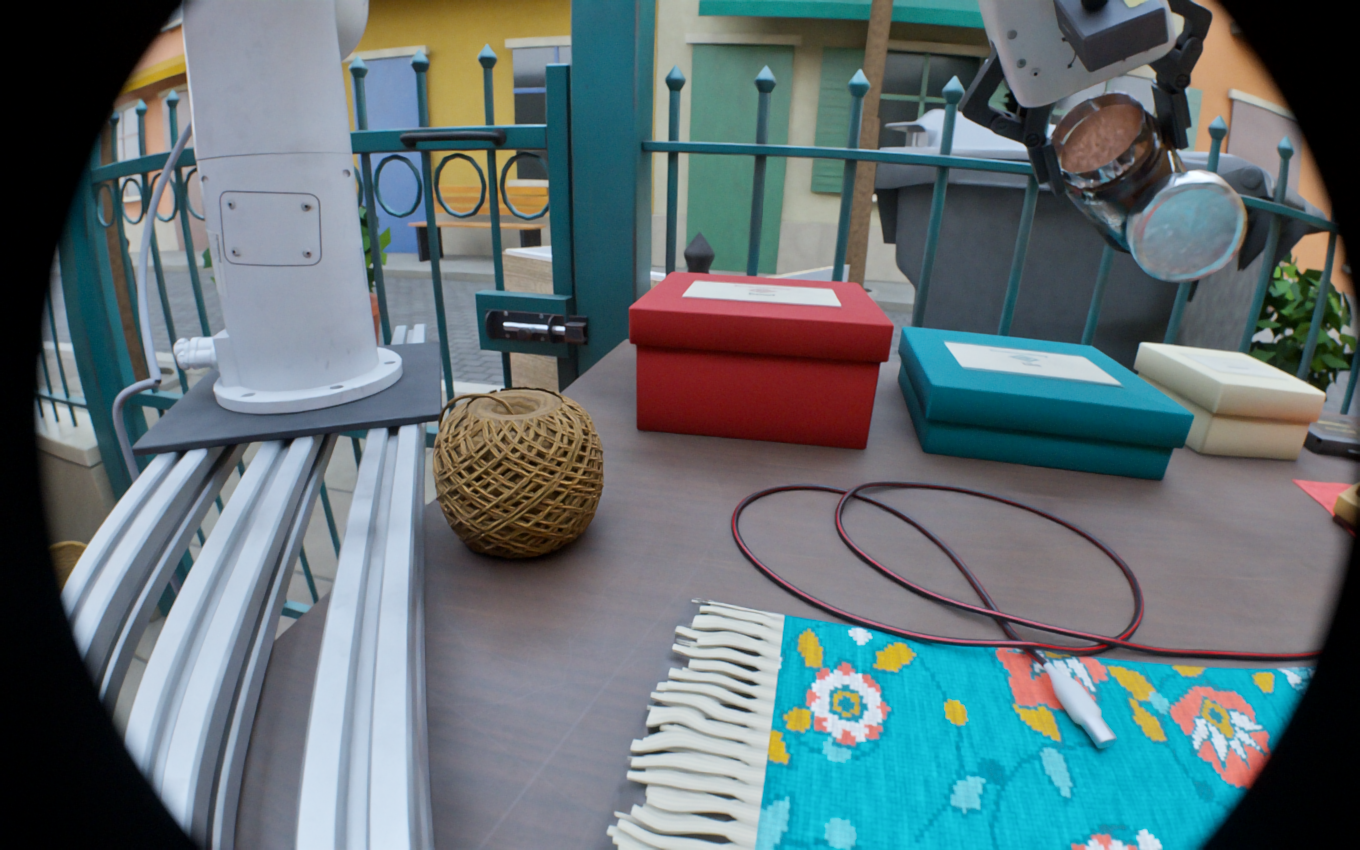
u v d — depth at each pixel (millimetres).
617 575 270
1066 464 391
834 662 221
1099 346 1035
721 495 343
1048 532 317
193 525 272
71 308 907
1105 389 397
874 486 355
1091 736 181
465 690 203
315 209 325
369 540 236
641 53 623
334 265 345
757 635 235
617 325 731
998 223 1154
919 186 1305
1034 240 1094
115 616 185
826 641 233
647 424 425
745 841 154
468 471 250
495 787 168
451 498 255
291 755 169
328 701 158
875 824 160
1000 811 162
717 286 481
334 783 134
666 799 165
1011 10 285
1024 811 161
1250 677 205
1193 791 160
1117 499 355
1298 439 412
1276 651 220
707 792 172
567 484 259
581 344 746
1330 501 349
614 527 307
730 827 158
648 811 161
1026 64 304
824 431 410
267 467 289
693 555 287
